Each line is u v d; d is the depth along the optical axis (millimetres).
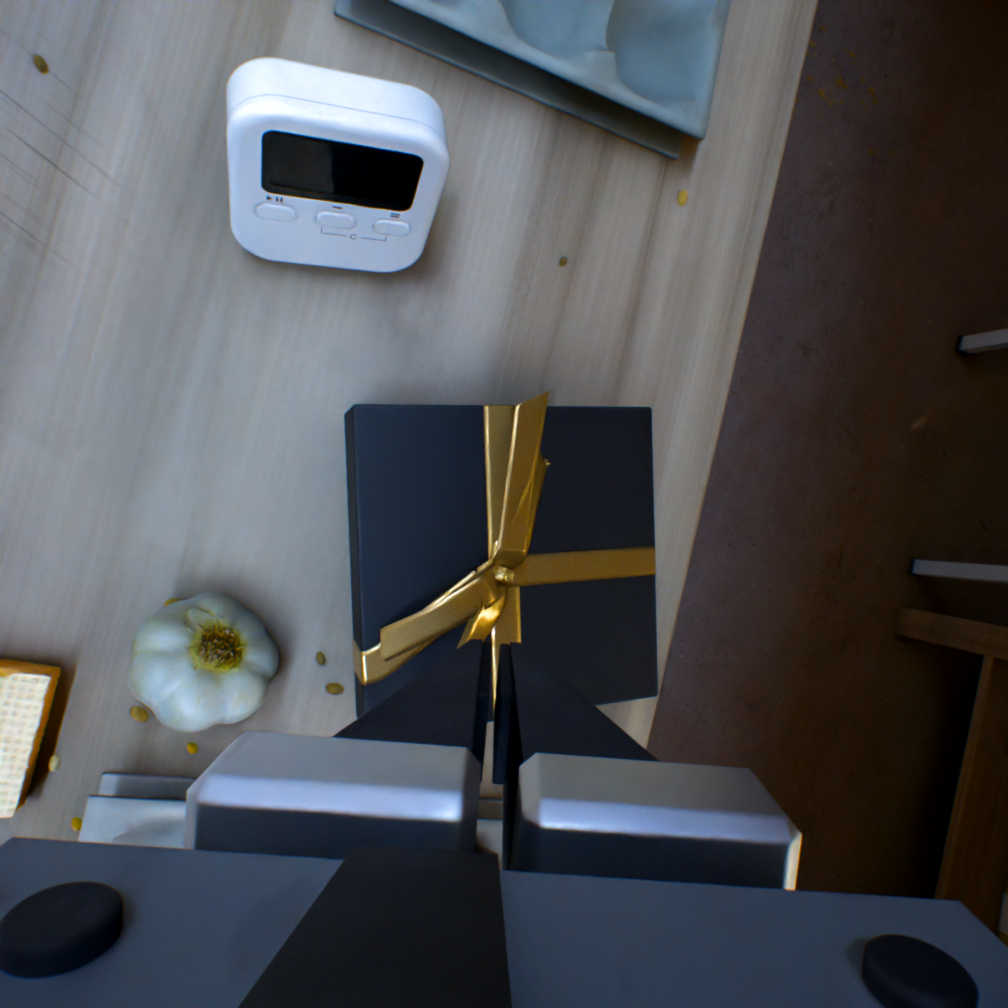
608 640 284
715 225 347
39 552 254
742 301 354
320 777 59
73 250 255
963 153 1537
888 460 1492
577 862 58
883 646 1505
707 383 349
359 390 291
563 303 321
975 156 1550
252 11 273
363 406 249
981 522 1590
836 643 1460
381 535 252
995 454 1602
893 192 1473
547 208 317
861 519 1472
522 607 271
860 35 1430
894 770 1528
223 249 272
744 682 1384
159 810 249
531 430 255
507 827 96
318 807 57
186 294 268
